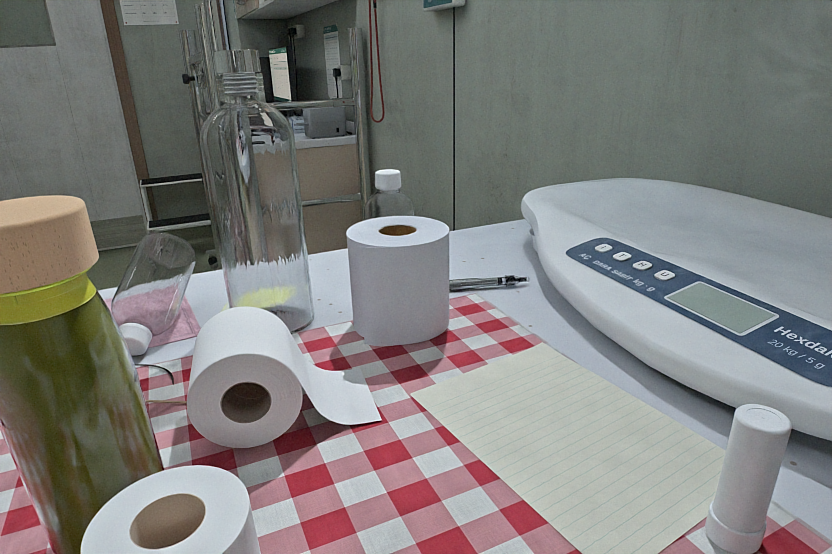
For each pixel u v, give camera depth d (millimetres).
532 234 726
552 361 479
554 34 1187
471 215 1685
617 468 352
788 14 739
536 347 502
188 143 3363
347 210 2529
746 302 449
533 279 660
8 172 3067
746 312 437
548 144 1280
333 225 2525
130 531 226
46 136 3088
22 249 215
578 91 1154
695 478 341
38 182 3150
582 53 1121
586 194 772
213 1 958
